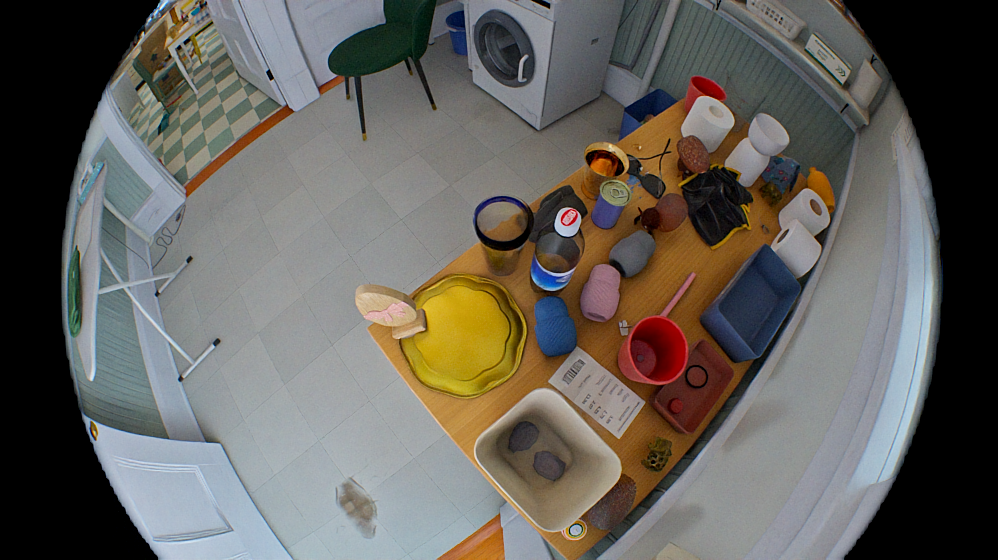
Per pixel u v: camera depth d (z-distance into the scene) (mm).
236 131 2037
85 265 685
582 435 455
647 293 663
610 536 531
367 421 1394
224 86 2286
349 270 1644
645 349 615
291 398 1411
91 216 766
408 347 608
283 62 1720
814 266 662
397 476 1314
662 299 659
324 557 1145
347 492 1273
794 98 1155
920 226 251
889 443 153
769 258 633
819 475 234
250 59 1814
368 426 1386
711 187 704
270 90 2000
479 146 1927
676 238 709
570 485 476
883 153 557
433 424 1401
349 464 1321
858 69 724
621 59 1856
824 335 461
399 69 2211
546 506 449
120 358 973
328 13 1745
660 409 552
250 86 2241
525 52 1519
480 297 635
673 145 810
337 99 2103
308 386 1436
